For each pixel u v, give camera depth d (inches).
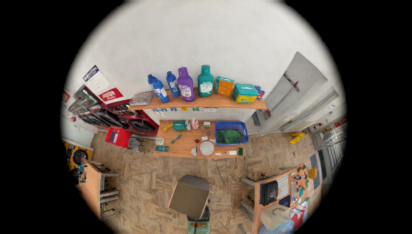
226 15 7.43
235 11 6.32
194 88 25.70
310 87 21.57
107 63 11.35
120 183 46.55
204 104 22.16
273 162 61.41
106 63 11.16
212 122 47.86
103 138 70.78
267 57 14.11
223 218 38.63
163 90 19.25
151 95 24.81
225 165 64.40
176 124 42.72
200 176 59.98
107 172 48.44
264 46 11.75
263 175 53.18
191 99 21.73
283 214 14.07
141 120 43.53
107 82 17.26
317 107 30.65
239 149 38.66
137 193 45.62
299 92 30.91
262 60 15.33
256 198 28.31
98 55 7.51
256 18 6.50
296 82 30.34
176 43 13.17
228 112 39.63
